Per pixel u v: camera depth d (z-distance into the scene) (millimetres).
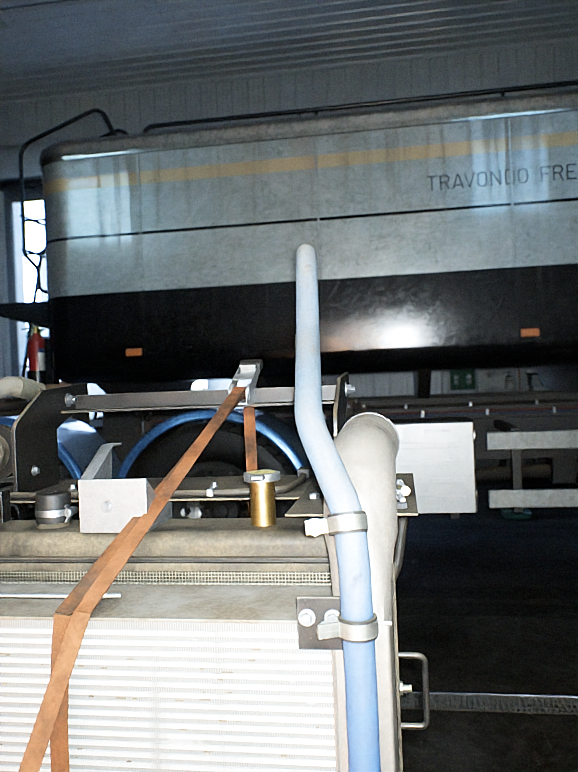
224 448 4180
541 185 3925
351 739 890
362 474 983
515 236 3950
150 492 1209
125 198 4316
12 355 10536
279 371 4243
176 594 1085
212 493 1336
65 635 979
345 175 4099
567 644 3447
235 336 4213
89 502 1204
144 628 984
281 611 985
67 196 4377
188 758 972
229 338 4219
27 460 1486
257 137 4168
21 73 9706
